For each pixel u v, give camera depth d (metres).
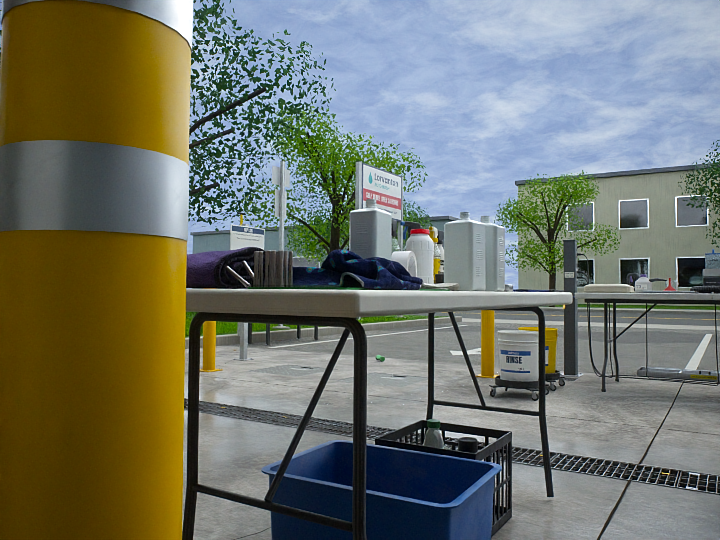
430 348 2.376
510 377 4.176
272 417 3.481
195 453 1.323
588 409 3.776
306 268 1.181
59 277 0.328
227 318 1.274
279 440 2.950
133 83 0.347
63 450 0.325
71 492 0.325
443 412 3.664
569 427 3.273
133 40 0.347
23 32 0.338
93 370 0.331
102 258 0.334
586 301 4.554
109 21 0.340
